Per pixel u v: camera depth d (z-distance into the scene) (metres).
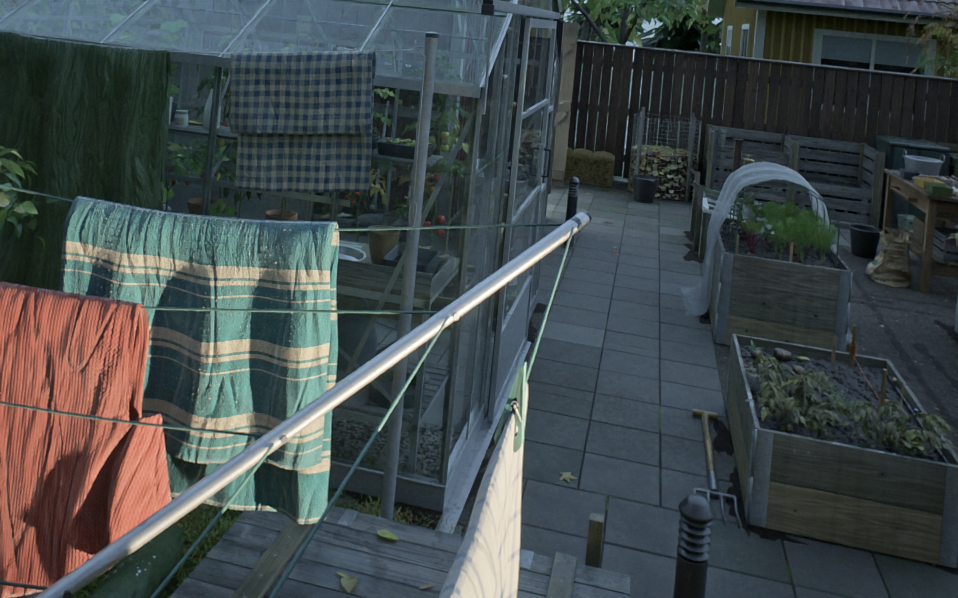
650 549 3.415
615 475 3.954
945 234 8.169
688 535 2.584
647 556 3.370
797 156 10.257
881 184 10.051
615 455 4.141
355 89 3.314
